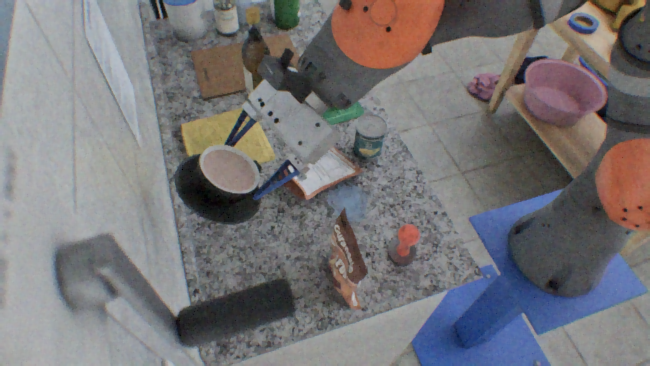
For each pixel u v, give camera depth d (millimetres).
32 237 148
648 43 572
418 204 949
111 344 334
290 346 870
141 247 494
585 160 1973
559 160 1983
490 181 2089
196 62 1204
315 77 543
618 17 1637
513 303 1228
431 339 1631
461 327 1601
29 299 135
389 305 815
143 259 488
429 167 2131
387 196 960
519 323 1672
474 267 864
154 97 1037
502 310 1295
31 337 130
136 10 1142
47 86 324
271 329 784
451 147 2211
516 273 1041
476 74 2488
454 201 2017
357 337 1001
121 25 796
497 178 2101
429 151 2191
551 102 2188
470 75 2543
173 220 808
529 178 2106
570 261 938
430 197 960
